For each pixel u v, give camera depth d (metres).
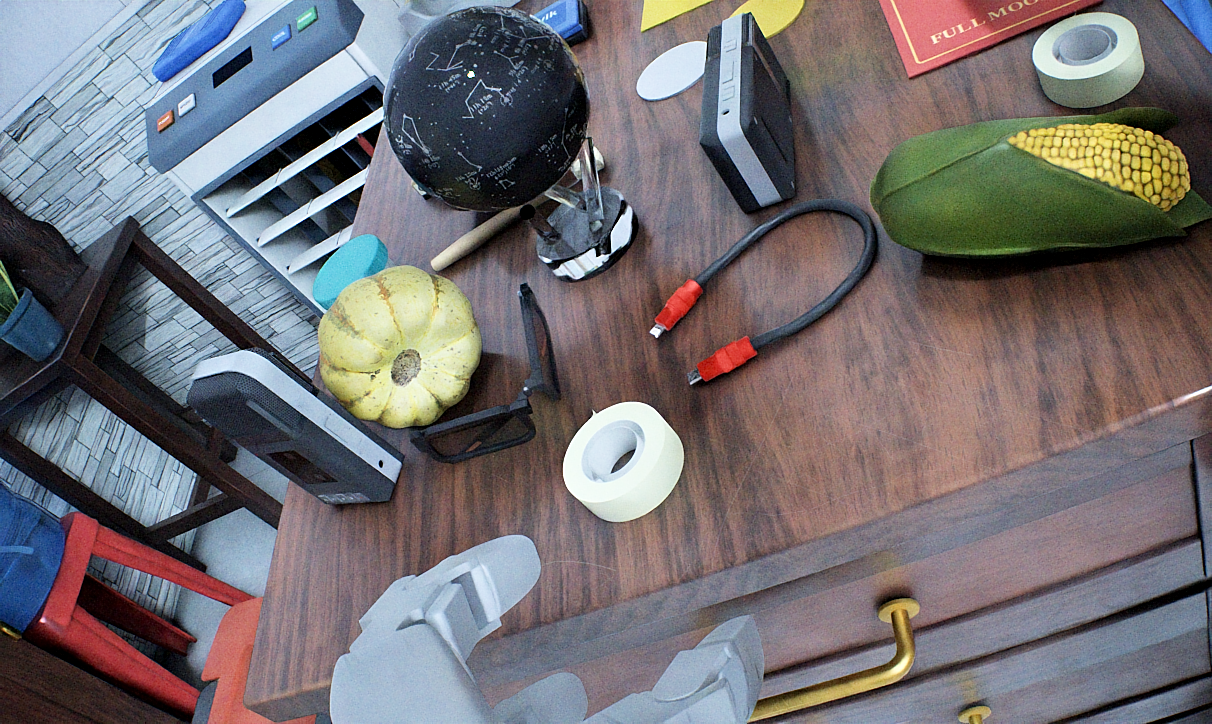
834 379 0.437
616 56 0.737
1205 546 0.456
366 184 0.841
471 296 0.637
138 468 2.035
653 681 0.545
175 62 1.267
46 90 1.550
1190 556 0.462
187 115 1.225
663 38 0.716
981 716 0.591
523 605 0.453
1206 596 0.502
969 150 0.388
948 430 0.389
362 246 0.682
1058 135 0.373
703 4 0.716
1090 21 0.457
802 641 0.514
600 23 0.790
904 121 0.517
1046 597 0.484
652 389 0.495
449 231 0.706
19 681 1.170
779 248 0.508
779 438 0.434
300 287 1.445
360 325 0.514
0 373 1.626
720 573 0.412
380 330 0.515
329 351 0.522
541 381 0.494
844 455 0.409
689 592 0.423
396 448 0.581
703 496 0.437
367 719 0.222
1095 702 0.611
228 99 1.191
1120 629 0.520
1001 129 0.386
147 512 2.013
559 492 0.486
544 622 0.442
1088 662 0.550
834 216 0.501
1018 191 0.378
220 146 1.241
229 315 1.896
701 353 0.492
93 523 1.505
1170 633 0.530
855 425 0.416
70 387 1.937
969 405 0.390
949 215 0.400
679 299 0.509
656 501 0.445
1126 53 0.431
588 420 0.506
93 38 1.484
